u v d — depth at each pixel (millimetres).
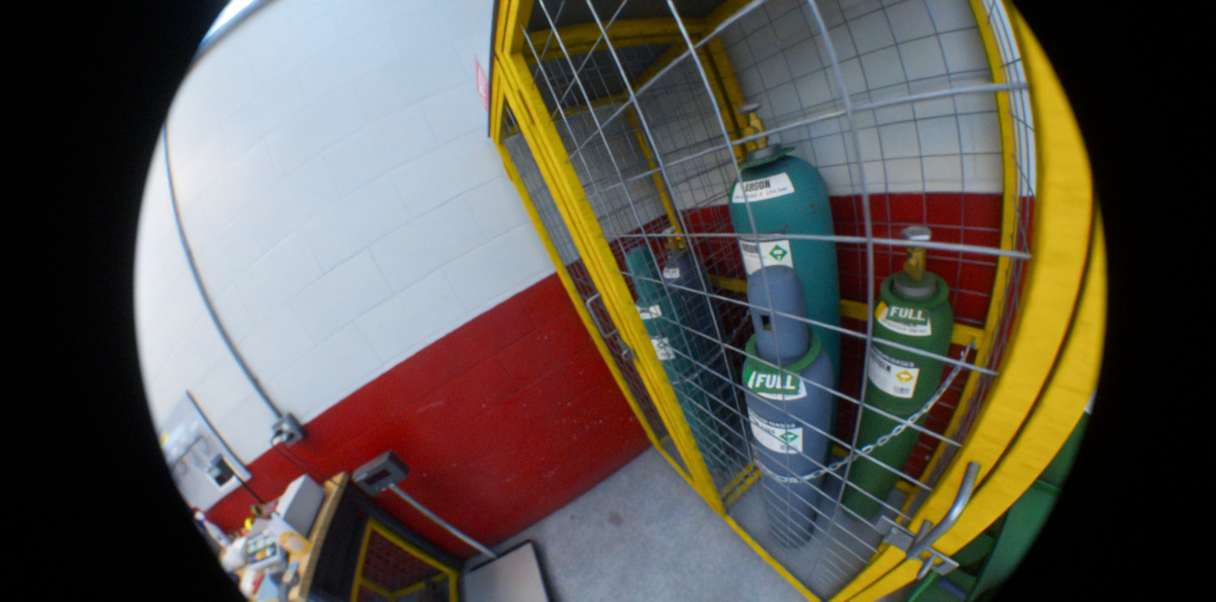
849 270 676
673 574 836
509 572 946
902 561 164
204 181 387
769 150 496
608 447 1368
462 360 990
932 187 391
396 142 758
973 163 293
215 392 480
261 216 561
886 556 183
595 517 1203
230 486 459
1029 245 236
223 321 508
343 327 770
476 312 990
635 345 641
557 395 1192
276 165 558
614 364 1176
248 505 513
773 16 463
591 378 1253
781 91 577
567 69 637
